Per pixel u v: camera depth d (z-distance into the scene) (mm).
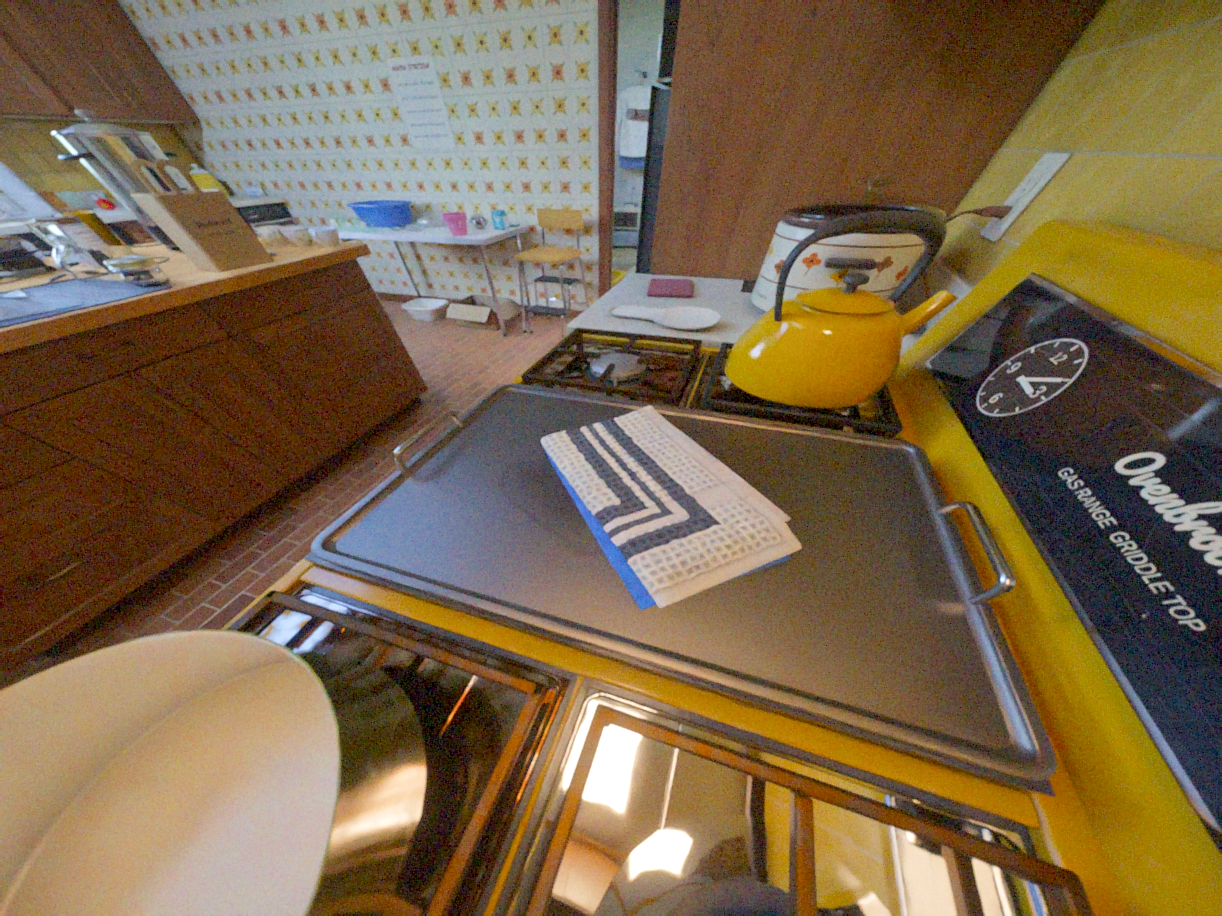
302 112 2280
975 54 543
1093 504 235
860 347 377
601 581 268
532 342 2609
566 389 546
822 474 351
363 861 129
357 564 274
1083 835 183
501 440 399
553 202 2293
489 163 2216
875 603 252
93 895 156
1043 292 342
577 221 2231
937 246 355
